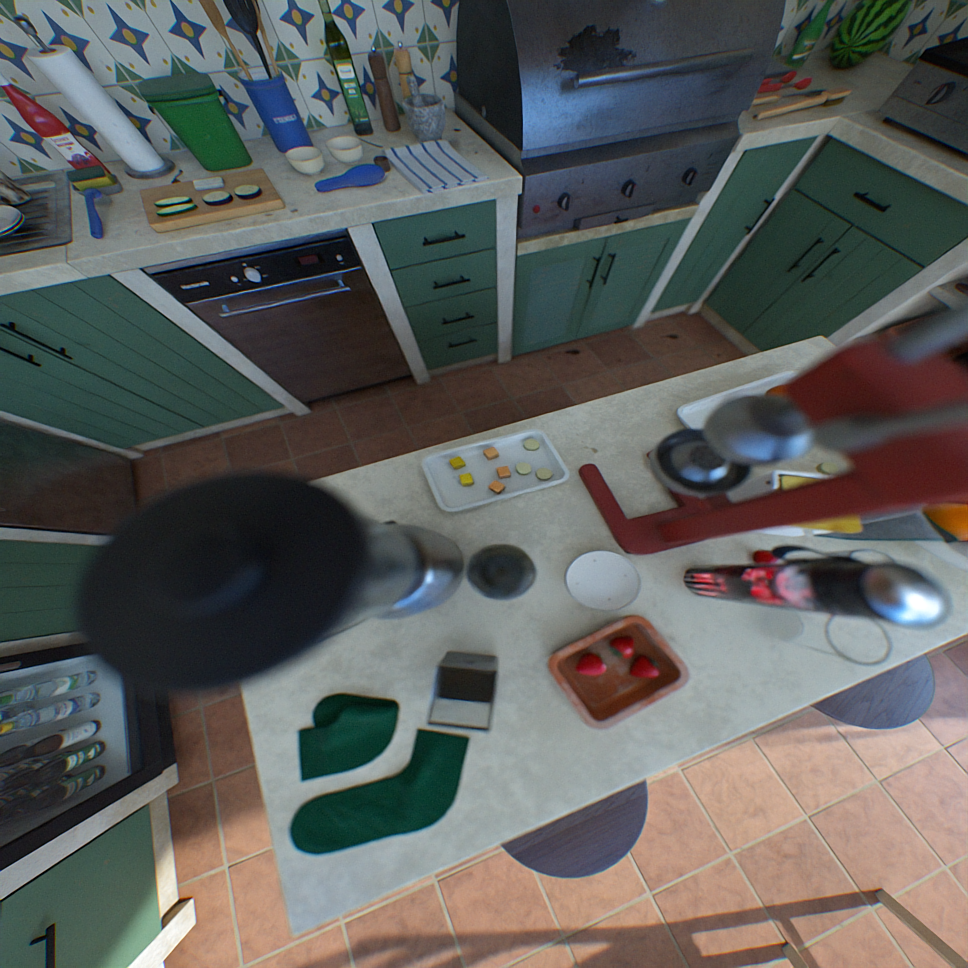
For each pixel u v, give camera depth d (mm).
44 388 1122
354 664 459
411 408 1723
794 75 1194
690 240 1438
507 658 461
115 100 906
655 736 424
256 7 785
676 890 1002
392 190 935
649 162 1047
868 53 1190
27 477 1144
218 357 1229
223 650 145
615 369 1824
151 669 143
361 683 449
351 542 165
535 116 865
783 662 457
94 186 907
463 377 1804
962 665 1238
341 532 167
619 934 966
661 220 1282
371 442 1642
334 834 386
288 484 178
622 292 1611
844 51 1189
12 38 780
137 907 884
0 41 779
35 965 711
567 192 1053
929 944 876
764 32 875
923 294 1176
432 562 375
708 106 970
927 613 244
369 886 370
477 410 1717
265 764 415
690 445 382
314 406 1732
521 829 389
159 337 1085
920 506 192
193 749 1147
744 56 860
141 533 167
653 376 1801
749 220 1433
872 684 666
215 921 981
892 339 195
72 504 1232
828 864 1023
